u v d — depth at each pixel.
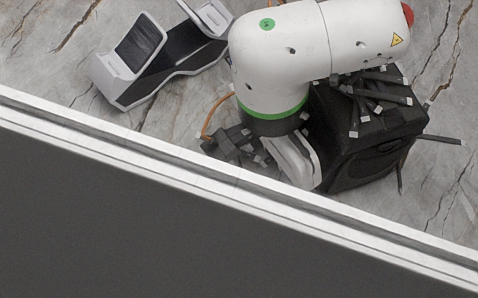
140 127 1.454
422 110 1.366
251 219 0.675
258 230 0.684
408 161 1.518
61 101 1.453
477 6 1.753
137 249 0.759
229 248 0.716
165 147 0.687
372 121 1.331
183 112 1.486
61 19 1.544
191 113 1.488
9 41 1.499
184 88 1.513
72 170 0.690
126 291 0.827
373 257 0.669
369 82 1.351
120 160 0.674
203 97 1.511
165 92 1.502
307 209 0.688
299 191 0.688
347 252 0.674
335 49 1.158
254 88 1.194
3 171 0.719
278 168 1.461
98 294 0.848
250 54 1.152
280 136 1.294
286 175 1.457
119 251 0.770
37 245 0.804
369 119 1.305
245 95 1.223
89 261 0.800
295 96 1.223
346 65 1.178
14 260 0.840
